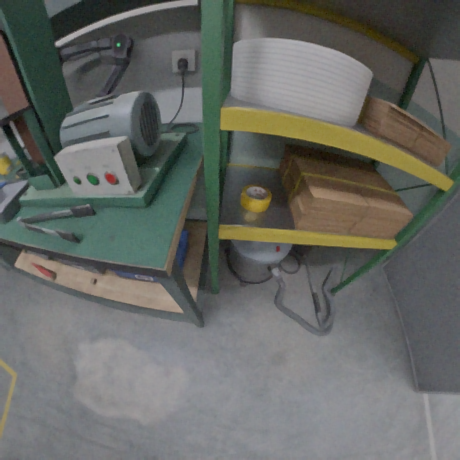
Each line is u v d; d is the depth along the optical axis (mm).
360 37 273
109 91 427
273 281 1112
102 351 748
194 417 581
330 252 1271
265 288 1080
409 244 868
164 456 405
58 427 353
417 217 433
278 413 595
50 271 818
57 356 648
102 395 577
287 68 226
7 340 570
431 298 622
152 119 305
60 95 223
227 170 780
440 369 387
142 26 311
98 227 272
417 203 833
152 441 456
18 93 134
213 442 489
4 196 334
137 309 769
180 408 608
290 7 246
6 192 340
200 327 884
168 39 369
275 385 702
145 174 327
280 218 593
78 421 425
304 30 318
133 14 270
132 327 872
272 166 824
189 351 819
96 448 347
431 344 521
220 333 894
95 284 809
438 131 420
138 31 325
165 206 309
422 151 287
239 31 357
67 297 921
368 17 175
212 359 798
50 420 361
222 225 563
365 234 550
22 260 829
